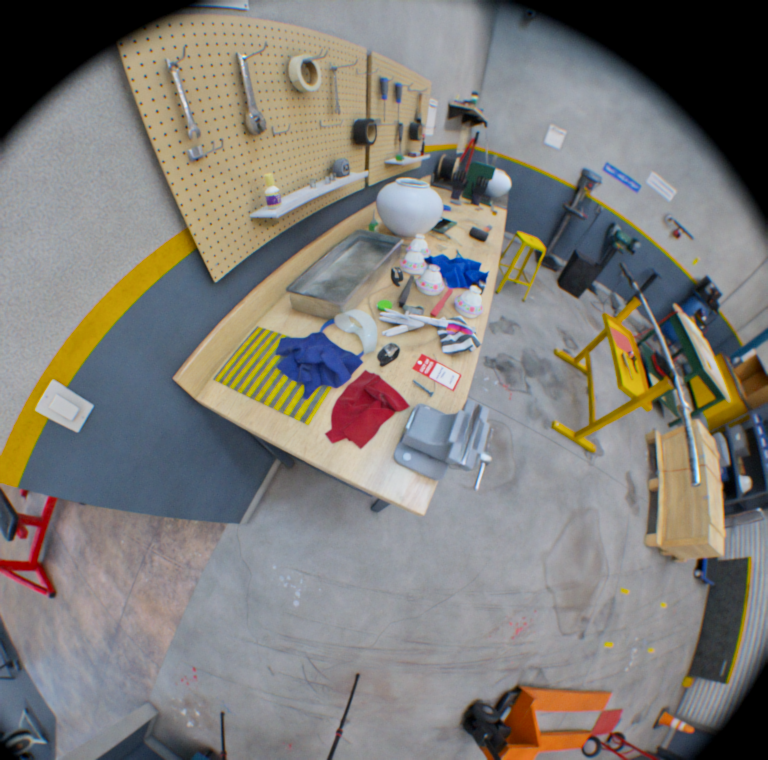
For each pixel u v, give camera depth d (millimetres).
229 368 647
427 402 608
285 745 801
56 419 263
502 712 814
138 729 551
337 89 285
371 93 374
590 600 1089
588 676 852
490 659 1024
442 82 541
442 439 470
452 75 523
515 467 1460
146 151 159
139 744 528
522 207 2200
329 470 548
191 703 864
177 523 1325
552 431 1555
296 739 828
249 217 450
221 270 482
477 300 676
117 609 1058
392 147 708
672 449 1236
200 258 426
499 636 1077
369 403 604
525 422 1579
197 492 810
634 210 1167
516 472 1448
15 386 168
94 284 242
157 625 1061
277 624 1135
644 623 915
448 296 734
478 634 1094
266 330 697
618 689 723
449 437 445
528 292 2186
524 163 1613
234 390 625
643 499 1320
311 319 716
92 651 873
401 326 690
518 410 1614
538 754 628
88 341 282
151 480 575
